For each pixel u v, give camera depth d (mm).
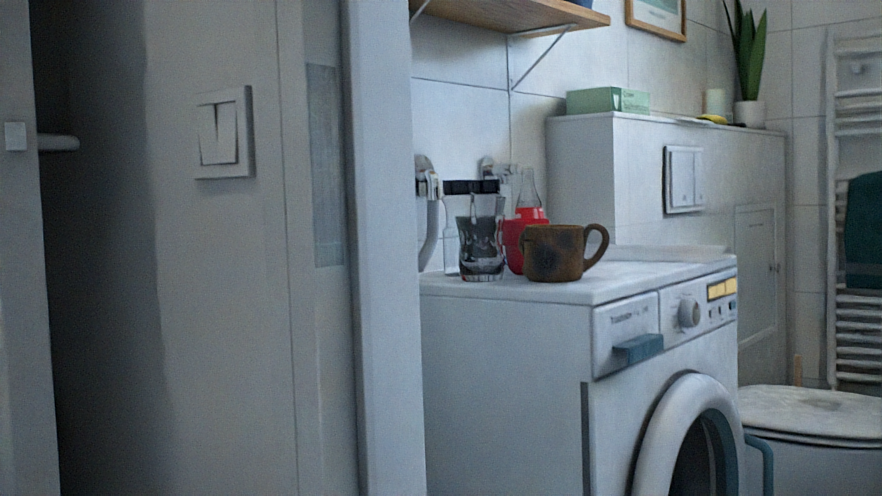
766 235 2676
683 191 2051
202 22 774
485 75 1693
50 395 736
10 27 706
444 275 1377
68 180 941
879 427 1755
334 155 707
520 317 1177
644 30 2305
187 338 824
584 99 1876
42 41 953
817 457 1785
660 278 1285
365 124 738
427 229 1513
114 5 860
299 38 680
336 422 713
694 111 2625
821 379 2836
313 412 702
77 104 917
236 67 749
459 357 1248
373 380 750
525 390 1181
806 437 1790
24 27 714
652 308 1257
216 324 794
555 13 1565
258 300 754
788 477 1826
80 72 909
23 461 720
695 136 2168
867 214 2612
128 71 853
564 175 1862
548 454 1165
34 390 726
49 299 987
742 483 1485
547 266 1210
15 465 716
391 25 764
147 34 828
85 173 918
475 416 1238
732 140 2402
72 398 971
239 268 767
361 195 717
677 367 1351
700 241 2206
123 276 886
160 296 847
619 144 1806
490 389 1218
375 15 747
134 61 845
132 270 875
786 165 2853
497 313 1200
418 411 803
